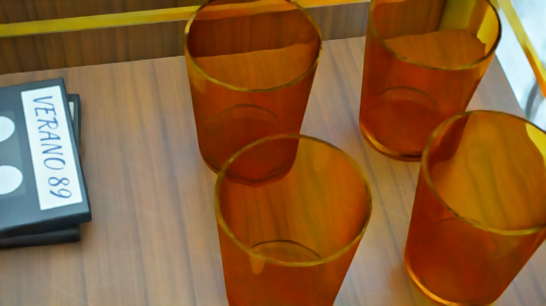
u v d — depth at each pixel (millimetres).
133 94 559
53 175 492
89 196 512
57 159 499
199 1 729
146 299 475
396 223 513
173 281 482
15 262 484
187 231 502
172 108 554
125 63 574
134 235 498
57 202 482
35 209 479
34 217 476
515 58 698
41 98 524
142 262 488
